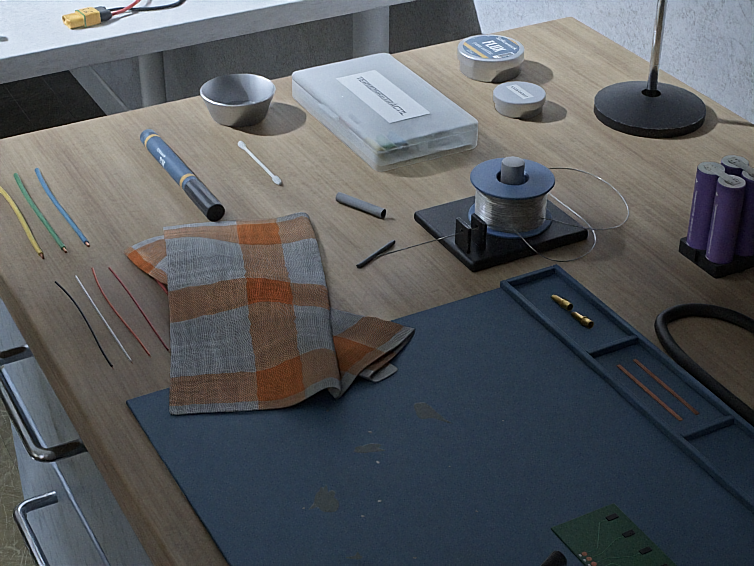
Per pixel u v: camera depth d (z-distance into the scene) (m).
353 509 0.729
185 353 0.847
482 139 1.090
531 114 1.120
